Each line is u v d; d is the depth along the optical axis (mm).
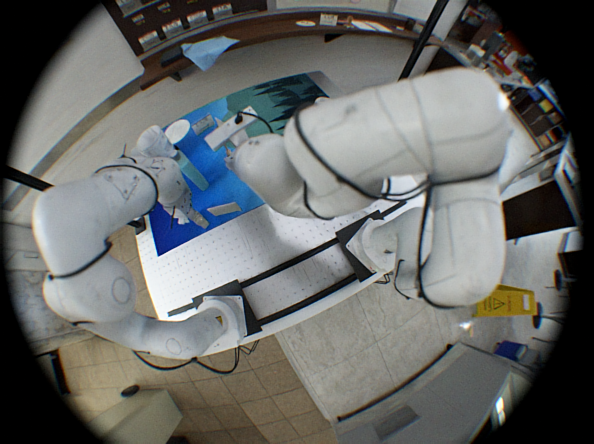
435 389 718
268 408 979
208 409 944
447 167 97
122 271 144
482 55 855
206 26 550
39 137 409
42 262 844
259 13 585
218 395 997
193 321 294
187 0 374
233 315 435
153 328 244
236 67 897
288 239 589
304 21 646
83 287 92
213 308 424
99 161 870
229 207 565
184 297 535
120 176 162
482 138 64
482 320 1104
